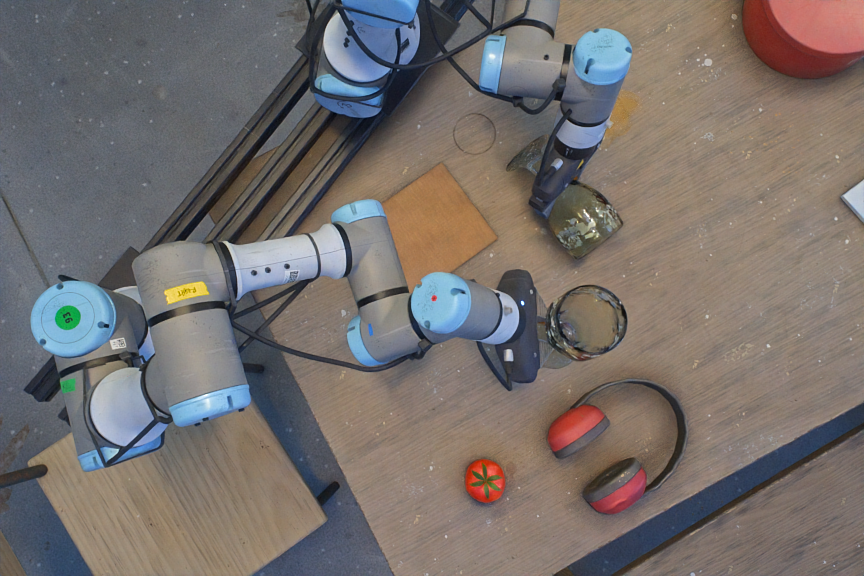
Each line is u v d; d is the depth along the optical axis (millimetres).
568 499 1073
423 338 794
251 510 1355
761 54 1156
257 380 1836
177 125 1933
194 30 1970
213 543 1347
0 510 1796
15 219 1910
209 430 1376
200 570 1340
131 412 795
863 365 1099
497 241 1129
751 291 1116
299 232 1133
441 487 1077
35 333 870
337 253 804
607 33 833
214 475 1364
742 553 1335
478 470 1041
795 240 1126
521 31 848
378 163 1149
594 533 1067
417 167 1147
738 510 1346
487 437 1086
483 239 1125
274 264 773
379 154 1151
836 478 1353
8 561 1155
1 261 1883
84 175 1915
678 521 1782
